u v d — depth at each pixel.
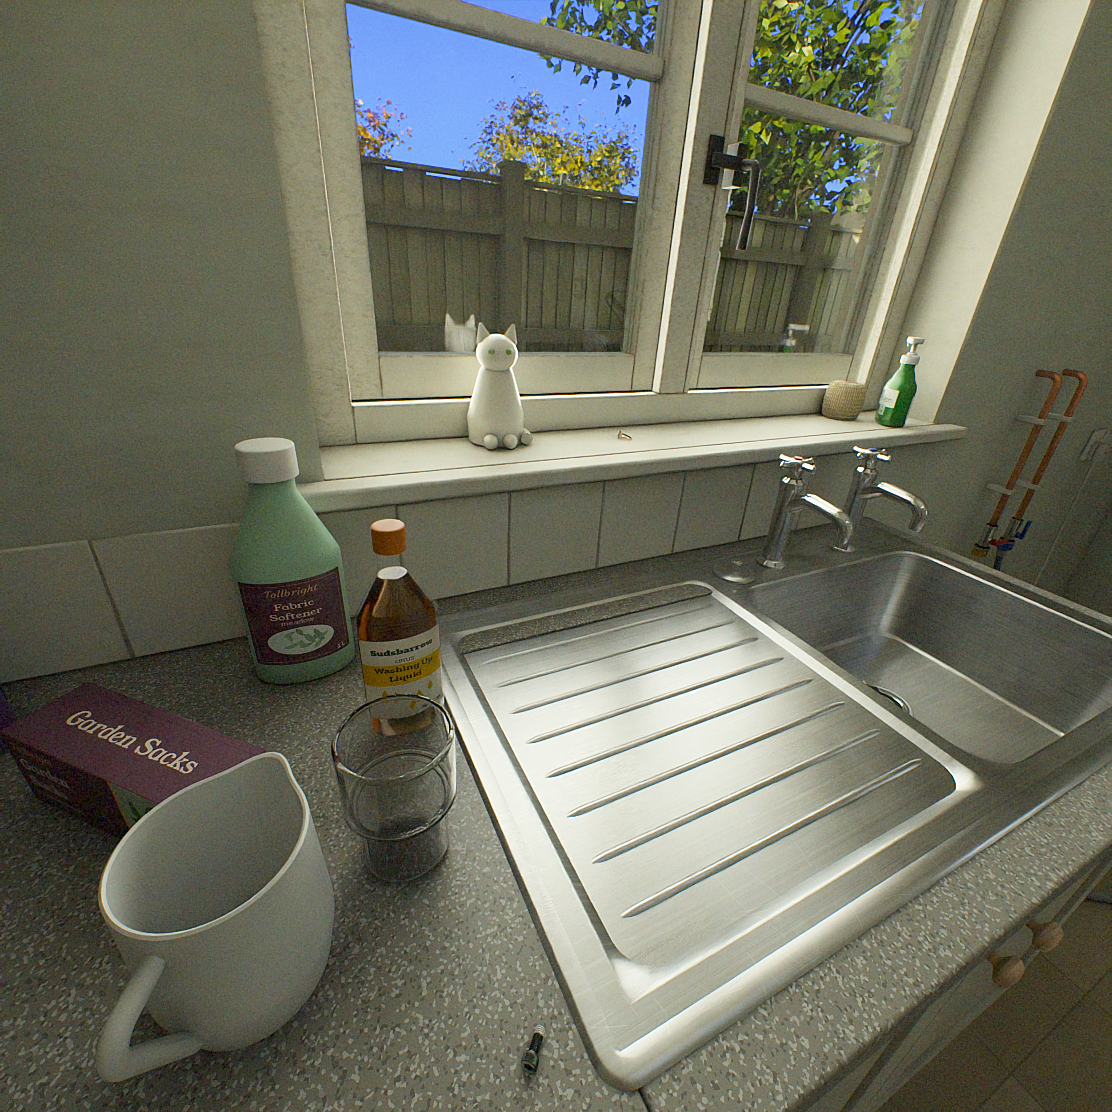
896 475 1.134
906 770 0.526
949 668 0.952
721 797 0.487
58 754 0.395
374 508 0.655
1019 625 0.856
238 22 0.435
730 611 0.775
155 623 0.599
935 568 0.960
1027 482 1.346
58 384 0.481
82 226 0.445
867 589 0.984
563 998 0.340
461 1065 0.308
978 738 0.803
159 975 0.251
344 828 0.436
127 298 0.477
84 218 0.444
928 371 1.116
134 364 0.499
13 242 0.432
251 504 0.503
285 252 0.513
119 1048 0.232
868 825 0.470
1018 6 0.902
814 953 0.368
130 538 0.553
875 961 0.369
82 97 0.415
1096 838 0.466
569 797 0.478
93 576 0.553
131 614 0.584
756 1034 0.329
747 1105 0.300
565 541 0.808
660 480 0.840
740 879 0.420
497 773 0.490
